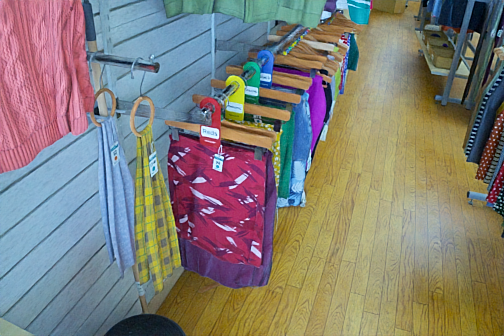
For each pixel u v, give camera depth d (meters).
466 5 3.525
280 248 2.118
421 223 2.325
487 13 3.004
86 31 0.939
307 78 1.533
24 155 0.586
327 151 3.010
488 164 1.880
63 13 0.601
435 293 1.868
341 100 3.858
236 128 1.167
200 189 1.290
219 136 1.117
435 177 2.759
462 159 2.991
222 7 1.142
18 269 0.912
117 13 1.075
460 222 2.339
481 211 2.436
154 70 0.772
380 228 2.279
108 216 1.023
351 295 1.857
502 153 1.635
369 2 1.578
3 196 0.832
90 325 1.259
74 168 1.048
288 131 1.450
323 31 2.176
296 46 1.893
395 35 6.299
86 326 1.237
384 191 2.595
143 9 1.188
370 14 7.679
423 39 4.699
